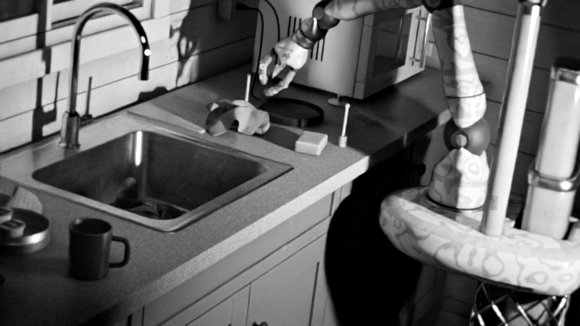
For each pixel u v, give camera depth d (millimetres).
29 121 2845
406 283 3739
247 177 2922
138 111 3141
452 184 2922
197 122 3112
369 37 3376
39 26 2783
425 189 3050
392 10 3462
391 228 2913
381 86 3536
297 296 2994
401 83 3699
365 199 3235
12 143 2808
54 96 2909
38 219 2388
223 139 3026
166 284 2284
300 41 3090
